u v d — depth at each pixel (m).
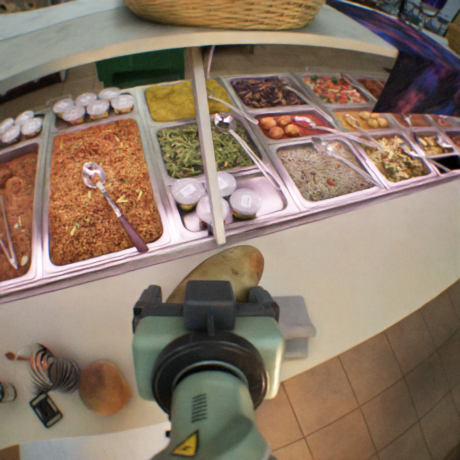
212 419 0.105
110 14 0.387
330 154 0.892
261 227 0.630
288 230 0.630
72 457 0.454
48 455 0.442
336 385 1.193
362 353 1.284
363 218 0.674
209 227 0.597
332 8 0.562
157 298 0.240
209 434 0.097
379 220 0.678
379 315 0.545
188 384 0.131
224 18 0.365
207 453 0.084
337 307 0.546
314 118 1.044
